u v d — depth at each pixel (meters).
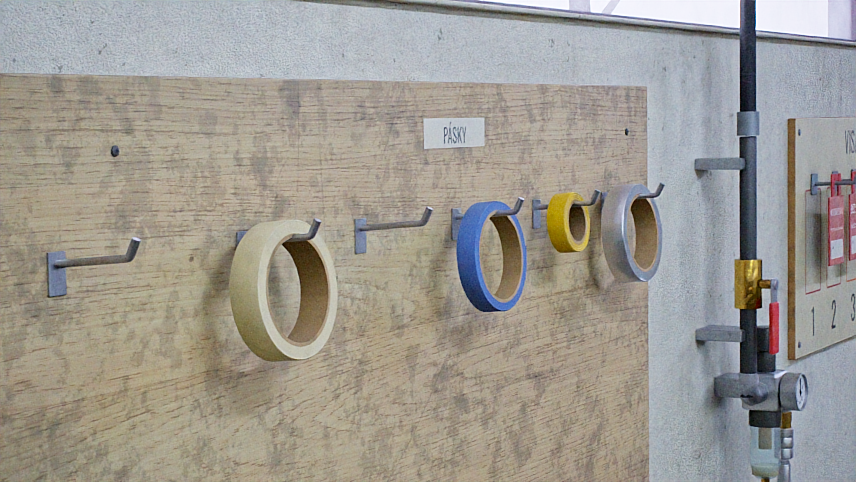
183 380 1.212
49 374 1.094
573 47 1.818
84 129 1.117
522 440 1.670
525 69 1.723
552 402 1.725
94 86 1.124
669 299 2.064
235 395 1.265
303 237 1.238
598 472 1.825
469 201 1.567
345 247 1.389
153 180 1.179
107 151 1.137
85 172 1.119
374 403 1.433
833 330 2.596
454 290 1.546
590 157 1.790
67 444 1.110
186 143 1.209
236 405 1.267
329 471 1.376
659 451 2.048
